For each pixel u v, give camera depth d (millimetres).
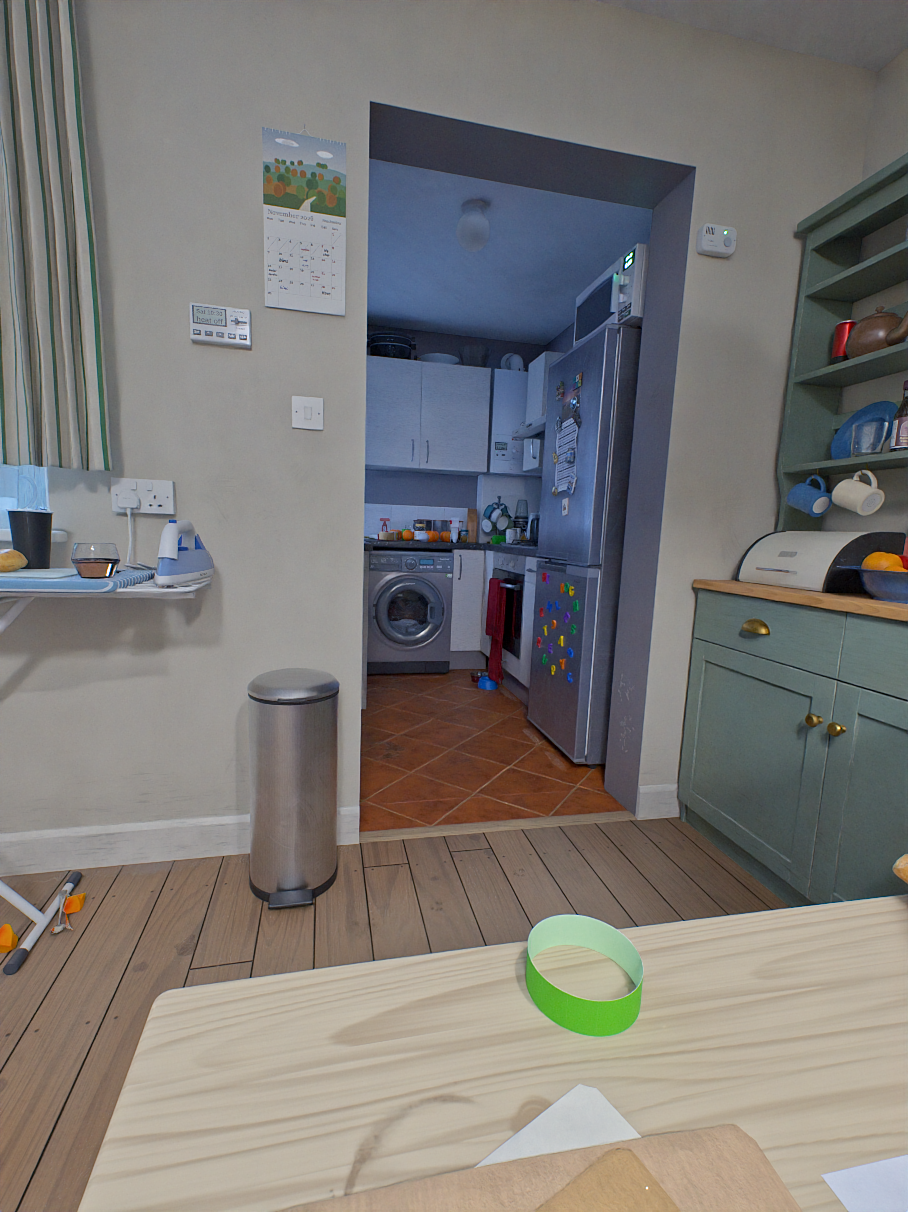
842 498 1601
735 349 1801
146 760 1595
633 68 1607
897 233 1693
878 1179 216
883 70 1747
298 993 288
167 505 1479
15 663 1487
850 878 1338
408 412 3867
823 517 1922
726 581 1807
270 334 1503
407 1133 224
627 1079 249
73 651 1513
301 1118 228
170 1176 207
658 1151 219
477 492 4368
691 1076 252
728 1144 223
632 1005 274
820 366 1813
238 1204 200
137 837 1606
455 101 1519
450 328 4046
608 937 319
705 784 1835
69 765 1553
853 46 1681
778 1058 263
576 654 2303
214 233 1442
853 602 1308
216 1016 273
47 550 1340
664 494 1826
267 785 1423
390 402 3832
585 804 2066
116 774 1583
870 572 1337
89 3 1323
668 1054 262
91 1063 1028
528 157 1670
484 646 3864
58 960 1260
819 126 1752
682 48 1628
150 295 1431
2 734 1506
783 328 1827
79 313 1349
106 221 1389
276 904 1401
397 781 2200
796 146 1745
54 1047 1057
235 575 1573
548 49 1551
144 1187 204
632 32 1592
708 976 309
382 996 287
